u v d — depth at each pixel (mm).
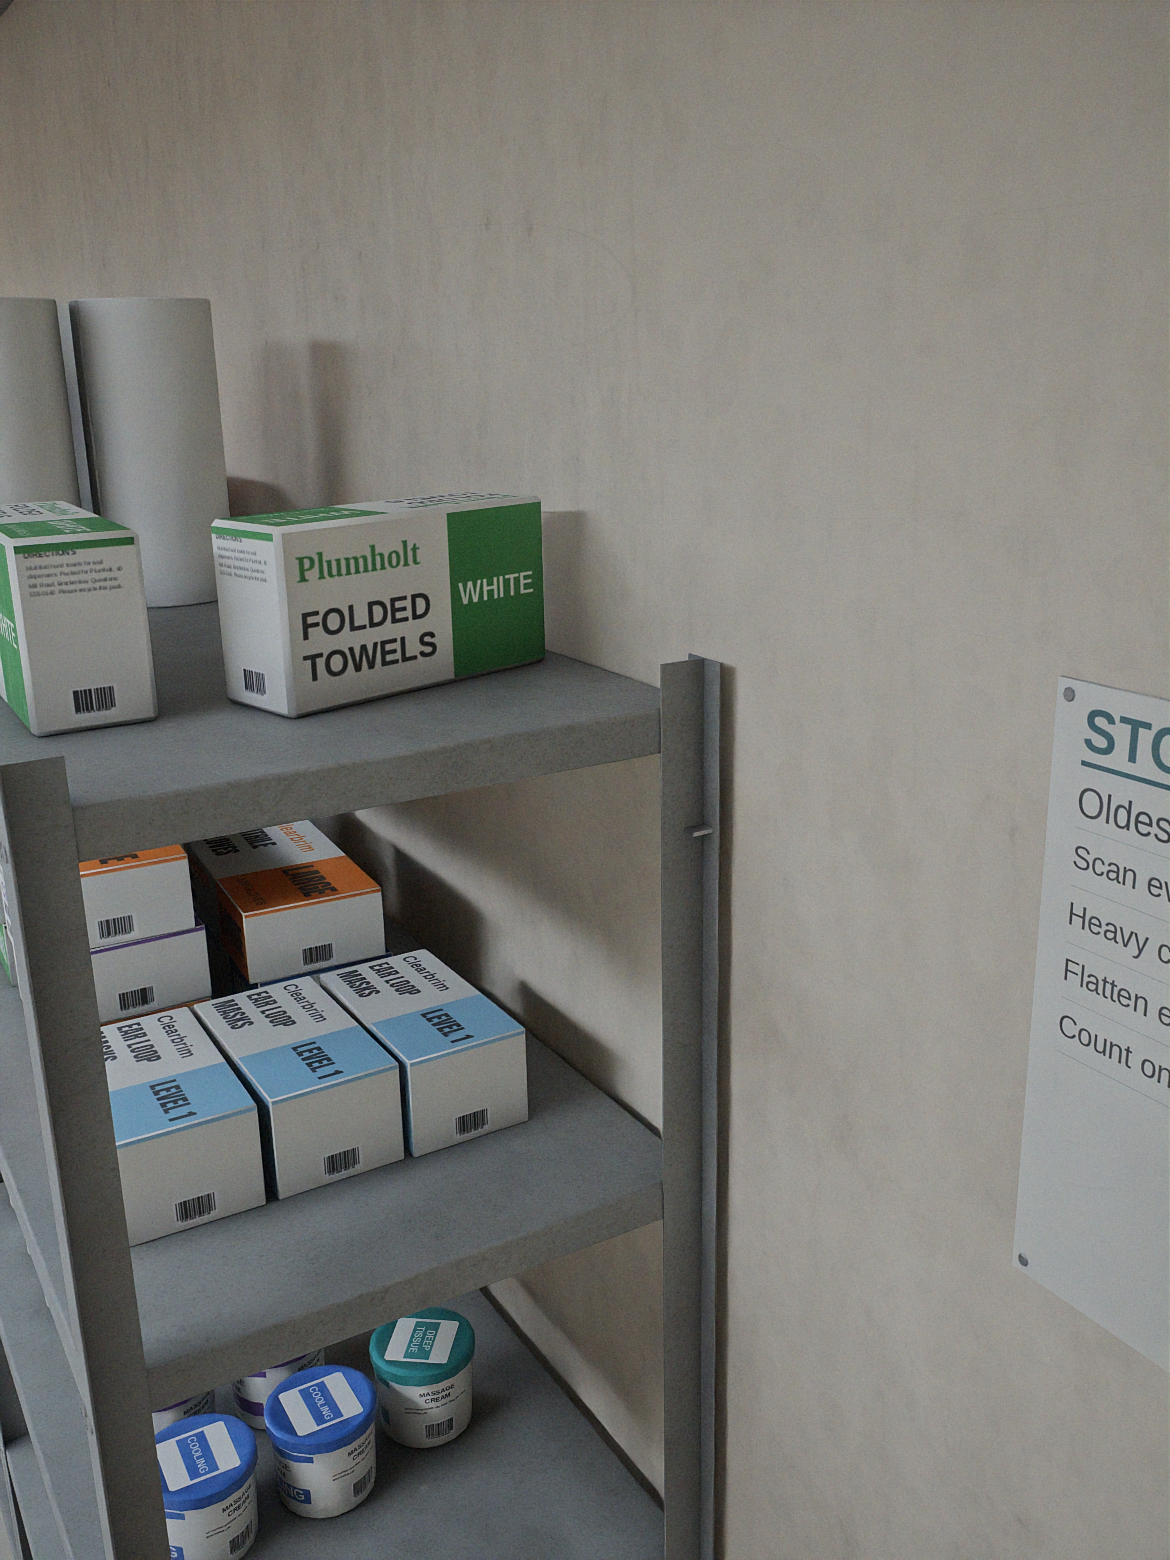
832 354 805
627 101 935
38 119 2419
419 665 990
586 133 983
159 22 1761
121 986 1161
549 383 1084
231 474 1814
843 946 886
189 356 1303
